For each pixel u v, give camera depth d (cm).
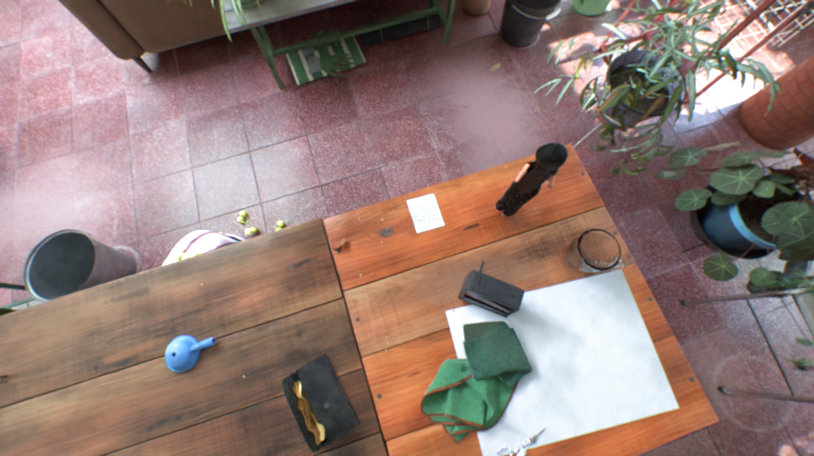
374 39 185.9
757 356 139.3
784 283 104.4
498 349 70.1
